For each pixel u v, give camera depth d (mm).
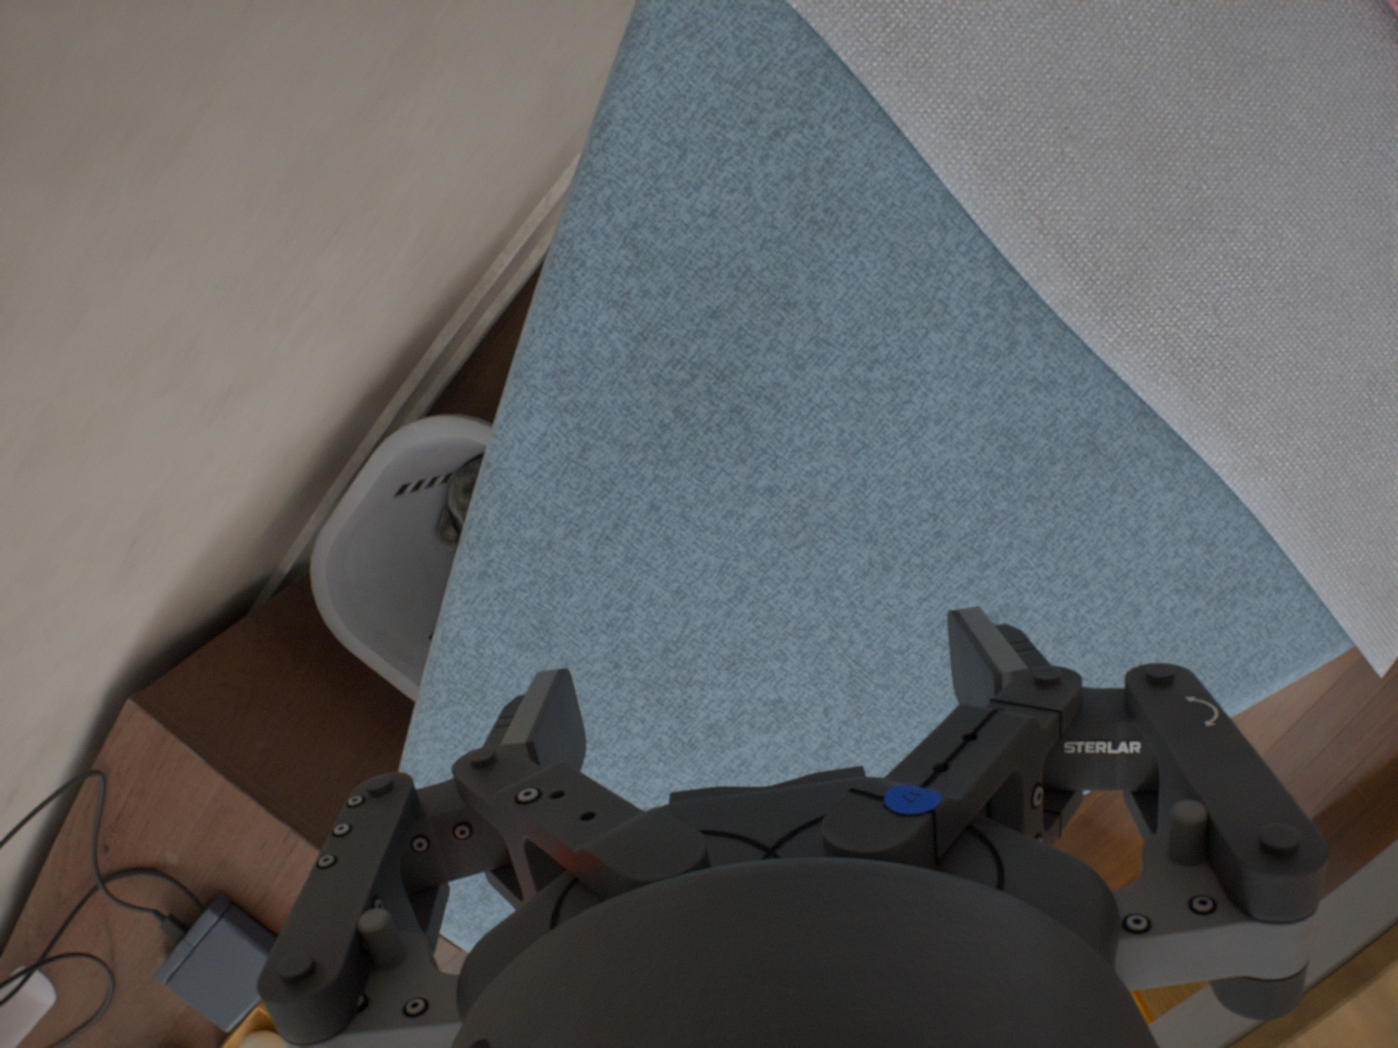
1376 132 183
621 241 196
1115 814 1240
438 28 451
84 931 785
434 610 1019
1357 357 198
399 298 754
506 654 225
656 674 226
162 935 779
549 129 766
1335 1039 300
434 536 1089
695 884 71
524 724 166
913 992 57
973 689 172
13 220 266
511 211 861
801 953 61
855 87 186
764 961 60
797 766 233
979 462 210
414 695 913
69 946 793
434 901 144
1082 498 212
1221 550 215
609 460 211
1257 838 95
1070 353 202
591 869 109
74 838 749
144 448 500
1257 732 1201
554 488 213
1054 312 199
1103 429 207
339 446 929
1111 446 208
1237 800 103
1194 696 130
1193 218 191
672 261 198
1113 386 204
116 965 796
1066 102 184
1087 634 222
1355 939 313
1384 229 189
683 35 183
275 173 418
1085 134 186
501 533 216
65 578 508
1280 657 223
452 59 496
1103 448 208
